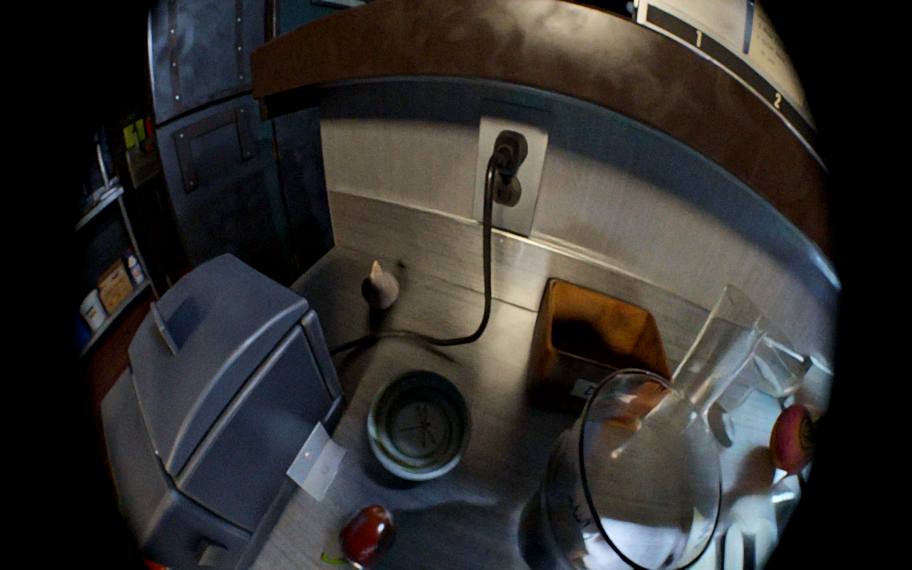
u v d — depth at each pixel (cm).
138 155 82.5
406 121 30.3
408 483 19.2
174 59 35.6
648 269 27.4
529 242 31.1
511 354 30.2
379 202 36.4
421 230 36.1
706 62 8.2
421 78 18.4
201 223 71.9
